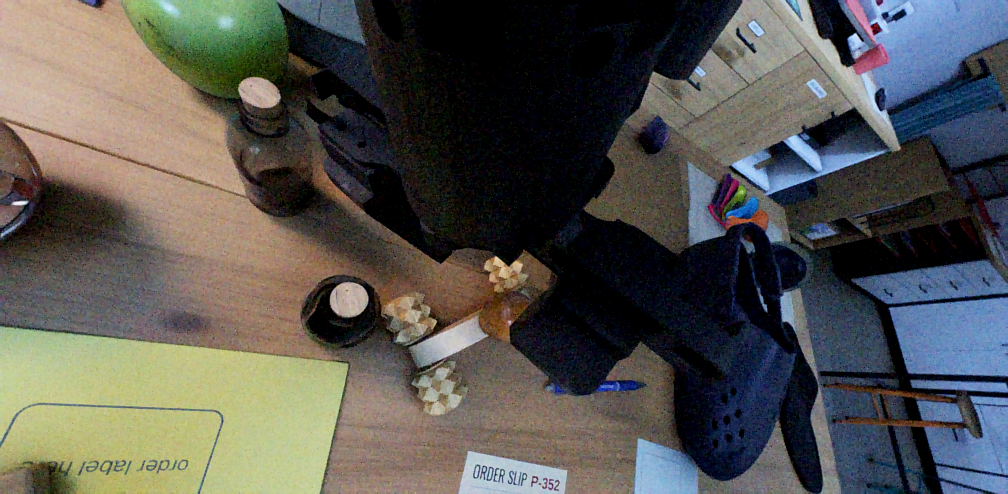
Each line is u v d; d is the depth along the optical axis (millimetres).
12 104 173
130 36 206
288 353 204
